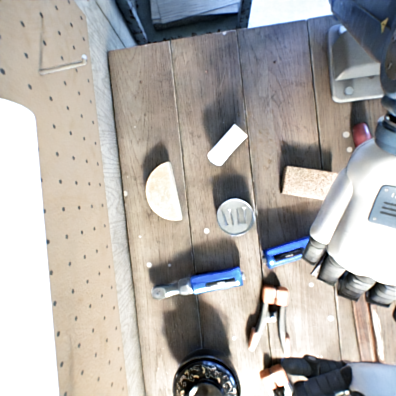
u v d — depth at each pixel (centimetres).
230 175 59.3
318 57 57.0
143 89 60.8
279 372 56.7
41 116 31.7
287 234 58.5
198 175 60.0
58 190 33.5
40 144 31.0
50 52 35.0
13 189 17.3
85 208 39.8
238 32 58.6
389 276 25.4
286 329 59.0
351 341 57.7
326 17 56.7
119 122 61.5
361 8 28.4
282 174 58.3
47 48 34.4
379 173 23.7
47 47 34.4
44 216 30.4
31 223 18.3
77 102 40.7
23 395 16.6
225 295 60.1
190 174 60.2
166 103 60.4
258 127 58.6
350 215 26.2
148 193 58.5
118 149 62.9
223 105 59.1
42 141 31.4
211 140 59.5
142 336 62.2
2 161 17.0
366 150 24.6
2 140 17.1
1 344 16.2
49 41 35.0
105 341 41.6
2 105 17.3
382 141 22.9
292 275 58.6
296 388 33.8
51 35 35.6
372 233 25.2
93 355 37.6
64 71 38.0
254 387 59.9
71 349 32.7
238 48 59.9
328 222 27.8
